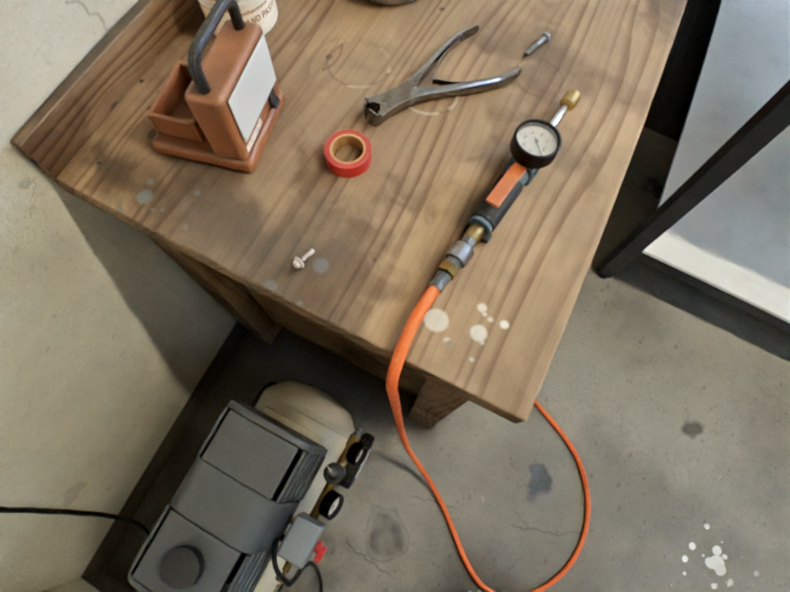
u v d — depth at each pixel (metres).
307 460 0.854
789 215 1.306
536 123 0.535
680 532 1.251
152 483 1.297
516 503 1.283
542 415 1.358
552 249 0.544
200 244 0.548
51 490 0.881
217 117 0.483
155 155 0.589
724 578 1.210
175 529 0.773
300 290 0.529
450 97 0.615
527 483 1.299
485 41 0.647
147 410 1.099
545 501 1.283
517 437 1.339
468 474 1.308
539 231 0.552
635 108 0.610
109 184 0.576
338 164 0.559
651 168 1.626
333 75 0.628
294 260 0.532
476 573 1.227
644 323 1.445
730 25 1.550
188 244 0.548
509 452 1.326
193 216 0.560
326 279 0.533
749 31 1.543
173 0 0.615
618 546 1.243
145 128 0.603
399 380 1.183
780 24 1.558
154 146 0.575
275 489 0.795
